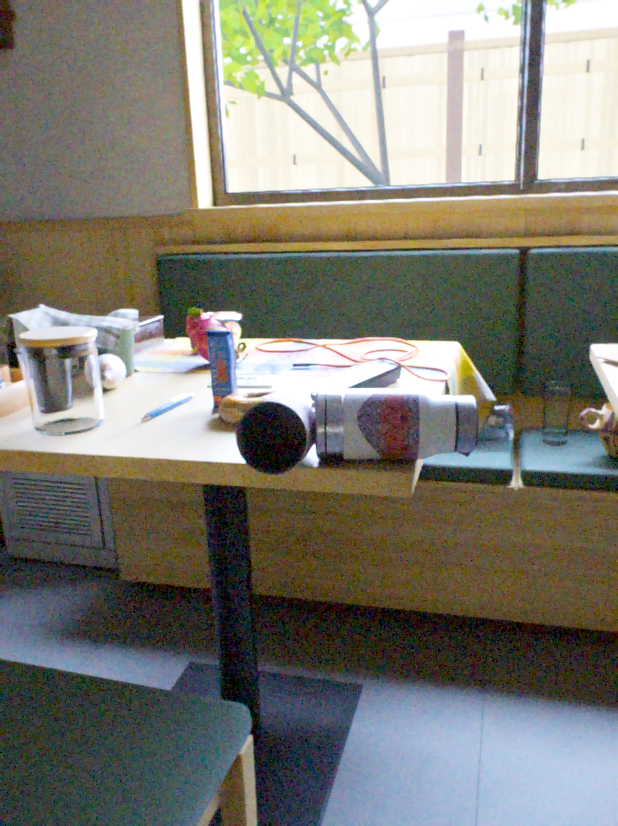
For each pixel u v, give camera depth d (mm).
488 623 1763
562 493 1551
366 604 1777
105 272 2189
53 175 2144
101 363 1178
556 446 1685
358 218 1946
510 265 1808
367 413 792
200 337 1324
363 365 1177
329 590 1793
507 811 1244
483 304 1851
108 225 2135
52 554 2150
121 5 1956
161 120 2016
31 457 912
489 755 1370
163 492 1836
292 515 1760
